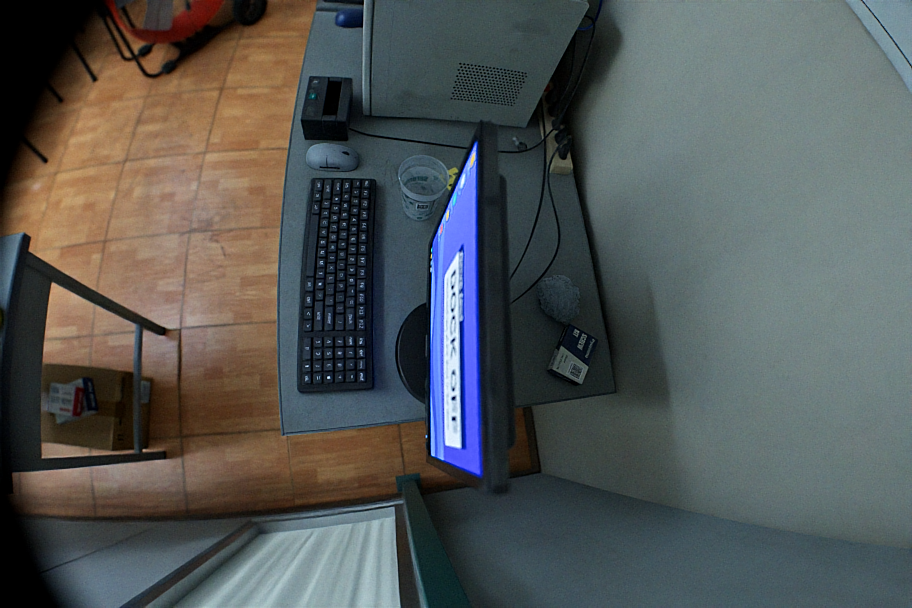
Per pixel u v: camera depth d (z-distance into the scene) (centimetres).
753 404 54.7
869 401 37.8
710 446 63.4
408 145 79.6
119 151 113.4
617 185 83.6
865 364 38.3
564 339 78.4
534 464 144.8
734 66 50.0
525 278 81.9
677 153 65.1
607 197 87.9
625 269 83.9
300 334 62.4
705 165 59.4
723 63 51.8
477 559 61.2
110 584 41.7
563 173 92.1
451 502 108.7
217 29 134.7
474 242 39.6
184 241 119.8
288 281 64.7
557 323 82.1
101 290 103.5
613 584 45.3
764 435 52.8
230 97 136.8
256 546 85.6
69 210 101.1
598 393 81.9
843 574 32.3
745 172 52.2
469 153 44.3
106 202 108.7
